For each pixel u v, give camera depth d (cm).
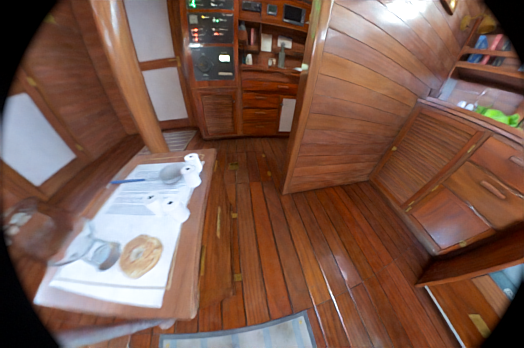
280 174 112.5
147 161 40.2
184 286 15.9
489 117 24.8
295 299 44.7
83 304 8.4
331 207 88.1
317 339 32.1
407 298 39.3
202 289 18.8
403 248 61.6
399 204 78.1
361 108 57.0
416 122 61.3
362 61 40.3
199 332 31.0
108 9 13.4
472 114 31.3
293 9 89.8
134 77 28.7
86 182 74.6
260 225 73.7
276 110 139.4
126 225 21.3
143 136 41.4
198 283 18.2
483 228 28.1
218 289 26.8
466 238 35.0
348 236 70.3
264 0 81.7
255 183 101.1
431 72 44.8
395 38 33.1
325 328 35.1
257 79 113.3
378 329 31.8
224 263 39.9
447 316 24.7
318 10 26.8
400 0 22.5
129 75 27.1
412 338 25.5
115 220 21.3
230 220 69.1
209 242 29.1
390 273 50.8
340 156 80.1
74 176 76.4
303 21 99.5
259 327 35.3
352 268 55.2
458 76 45.3
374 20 28.7
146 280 14.9
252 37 109.1
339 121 60.5
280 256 60.3
